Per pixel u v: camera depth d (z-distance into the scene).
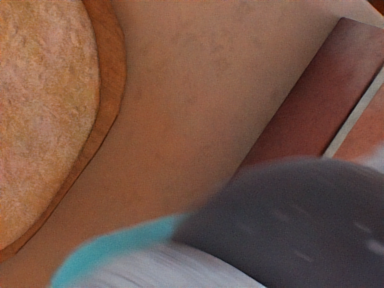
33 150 0.612
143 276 0.056
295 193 0.060
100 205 0.666
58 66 0.604
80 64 0.610
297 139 0.677
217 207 0.062
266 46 0.691
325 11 0.706
